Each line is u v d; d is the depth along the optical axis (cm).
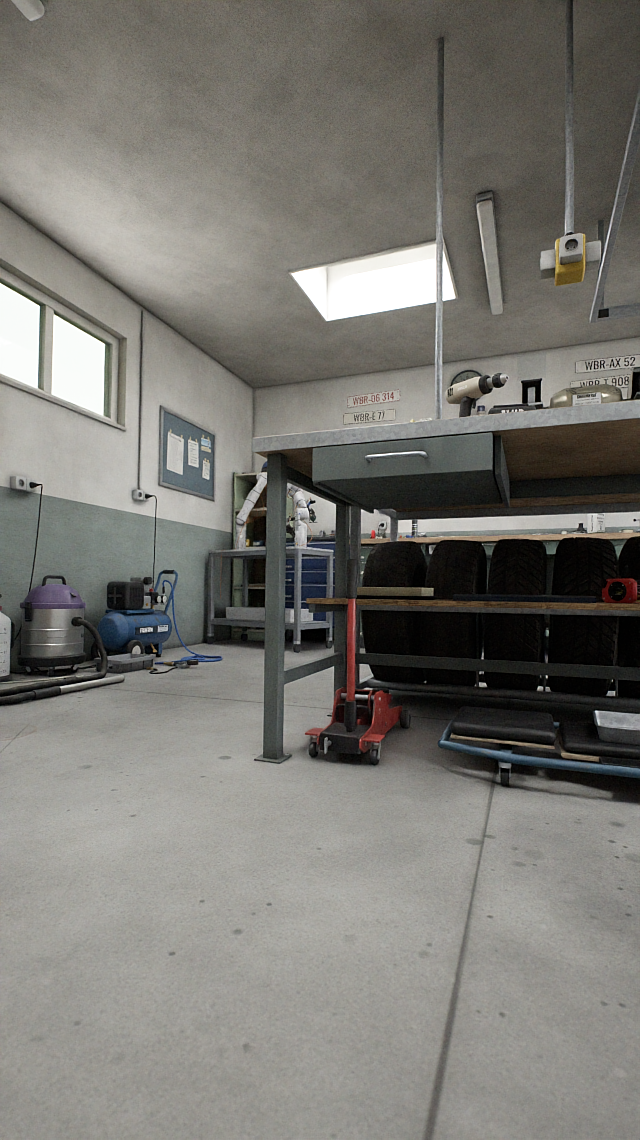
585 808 121.7
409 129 247.6
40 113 241.5
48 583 327.5
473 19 199.7
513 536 407.7
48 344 336.1
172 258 346.4
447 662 195.6
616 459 158.0
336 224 312.4
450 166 268.8
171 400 439.3
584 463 163.3
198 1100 51.1
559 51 211.1
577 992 65.5
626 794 130.5
